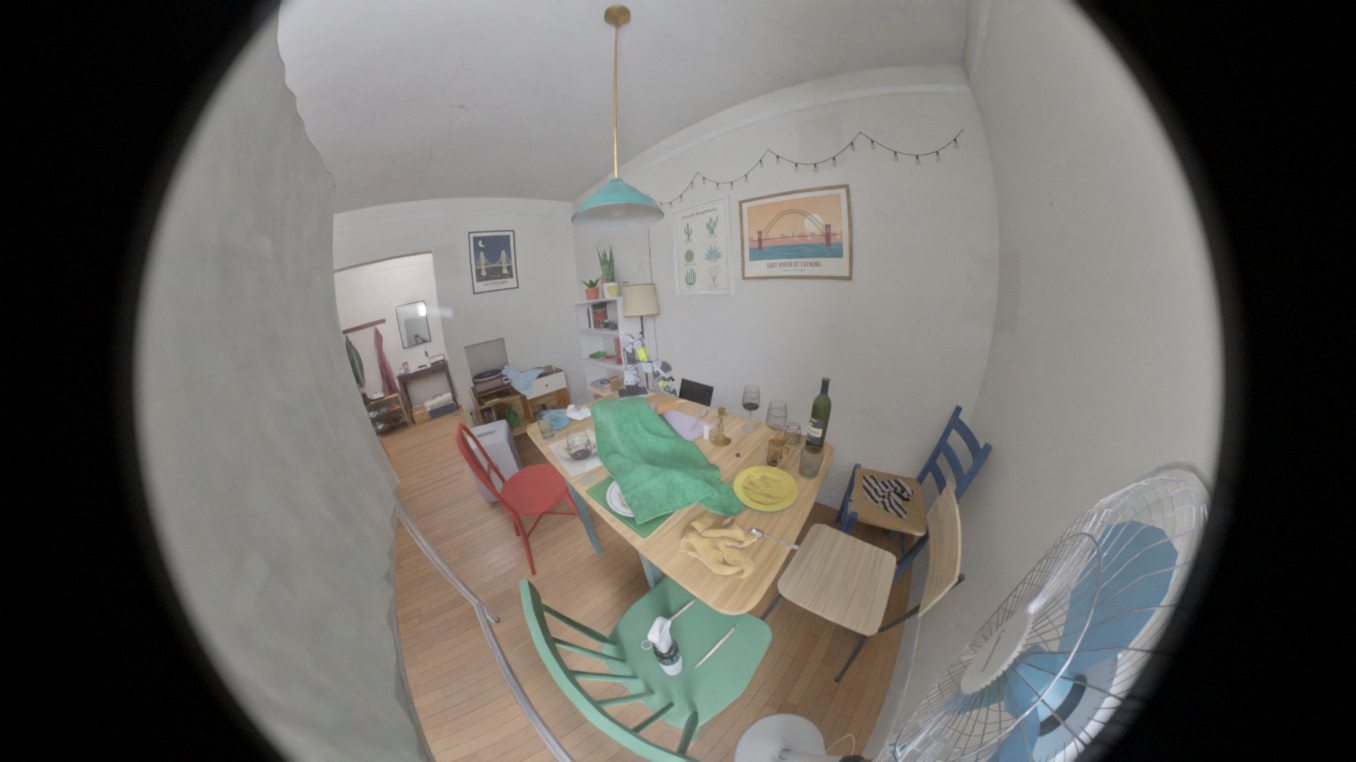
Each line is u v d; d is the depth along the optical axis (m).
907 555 0.571
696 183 1.458
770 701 0.485
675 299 1.890
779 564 0.488
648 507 0.670
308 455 0.149
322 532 0.120
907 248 0.826
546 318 2.662
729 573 0.471
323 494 0.162
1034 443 0.301
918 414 0.974
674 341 2.020
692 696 0.359
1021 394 0.404
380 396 2.302
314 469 0.156
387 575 0.247
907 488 0.887
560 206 2.437
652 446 0.991
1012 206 0.345
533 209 2.222
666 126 1.309
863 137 0.745
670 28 0.497
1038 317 0.318
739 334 1.608
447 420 2.896
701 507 0.695
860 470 1.127
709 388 1.774
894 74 0.464
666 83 0.876
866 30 0.306
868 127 0.704
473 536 1.227
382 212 1.105
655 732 0.404
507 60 0.483
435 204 1.467
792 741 0.302
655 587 0.693
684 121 1.256
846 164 0.862
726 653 0.469
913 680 0.299
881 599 0.504
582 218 0.734
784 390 1.496
